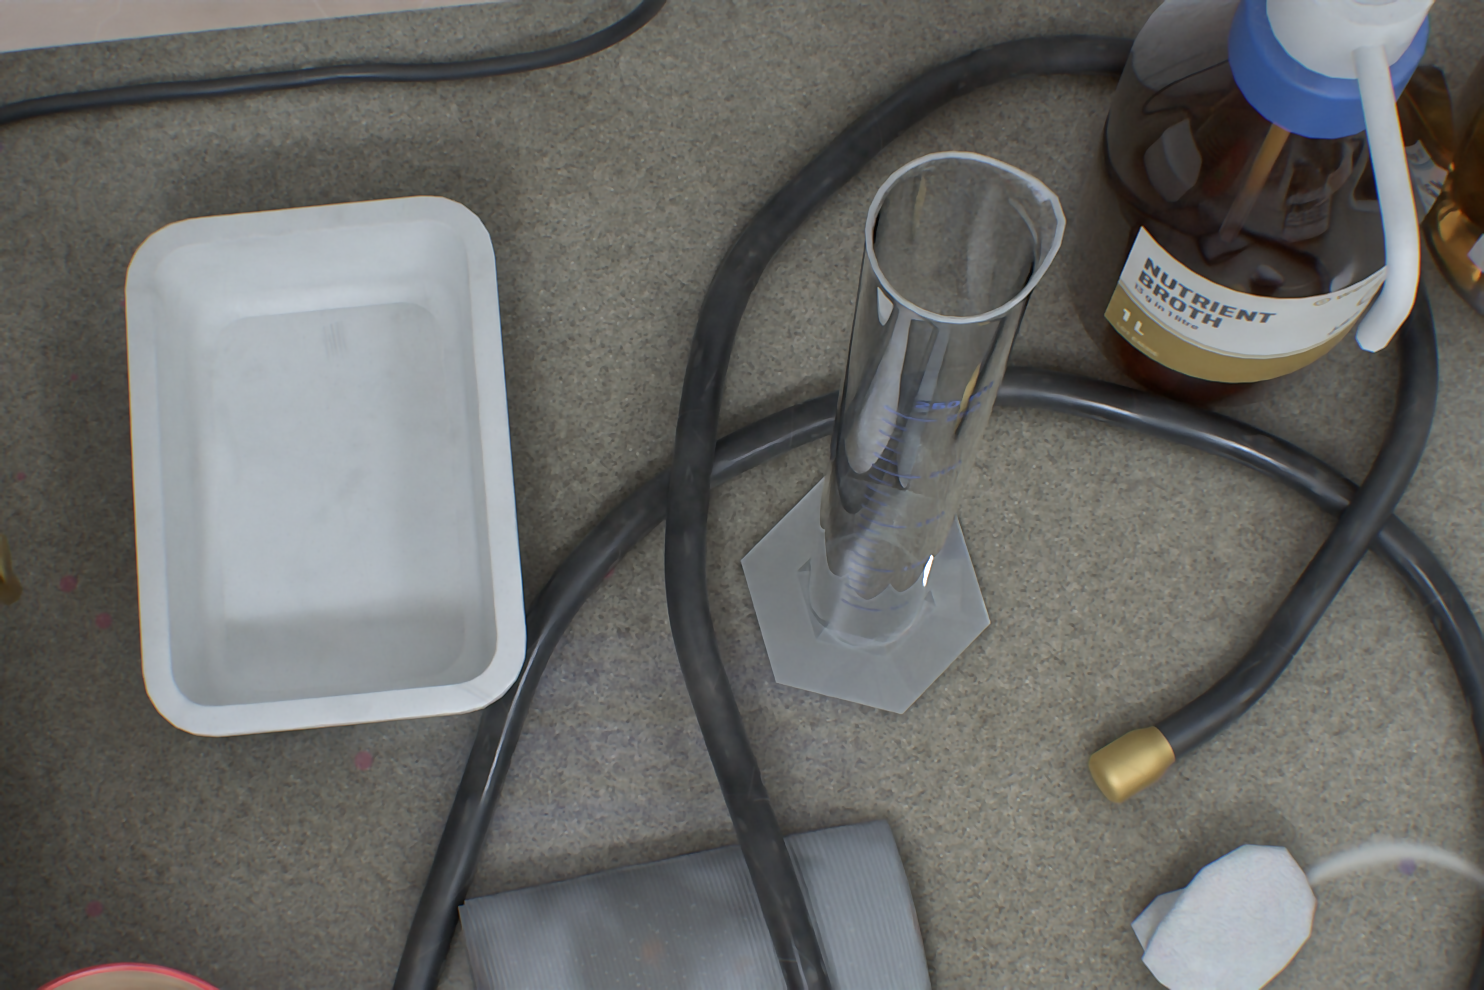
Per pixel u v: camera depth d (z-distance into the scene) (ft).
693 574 2.926
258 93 3.169
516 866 2.942
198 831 2.948
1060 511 3.048
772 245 3.084
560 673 2.996
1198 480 3.059
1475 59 3.196
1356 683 3.001
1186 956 2.855
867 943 2.845
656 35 3.192
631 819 2.956
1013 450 3.066
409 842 2.947
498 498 2.893
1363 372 3.093
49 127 3.157
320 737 2.976
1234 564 3.034
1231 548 3.039
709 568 3.028
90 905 2.926
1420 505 3.054
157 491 2.892
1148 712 2.991
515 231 3.128
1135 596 3.024
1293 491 3.057
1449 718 2.991
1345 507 3.010
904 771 2.972
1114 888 2.941
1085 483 3.057
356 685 2.976
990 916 2.932
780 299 3.109
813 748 2.978
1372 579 3.031
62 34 0.956
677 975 2.837
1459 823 2.961
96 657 2.996
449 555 3.016
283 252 3.004
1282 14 2.422
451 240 2.992
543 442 3.064
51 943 2.915
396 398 3.062
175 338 3.017
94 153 3.149
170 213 3.130
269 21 0.965
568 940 2.845
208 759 2.968
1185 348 2.903
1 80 3.172
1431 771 2.976
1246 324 2.793
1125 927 2.930
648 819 2.956
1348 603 3.024
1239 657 3.007
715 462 3.011
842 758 2.975
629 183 3.144
